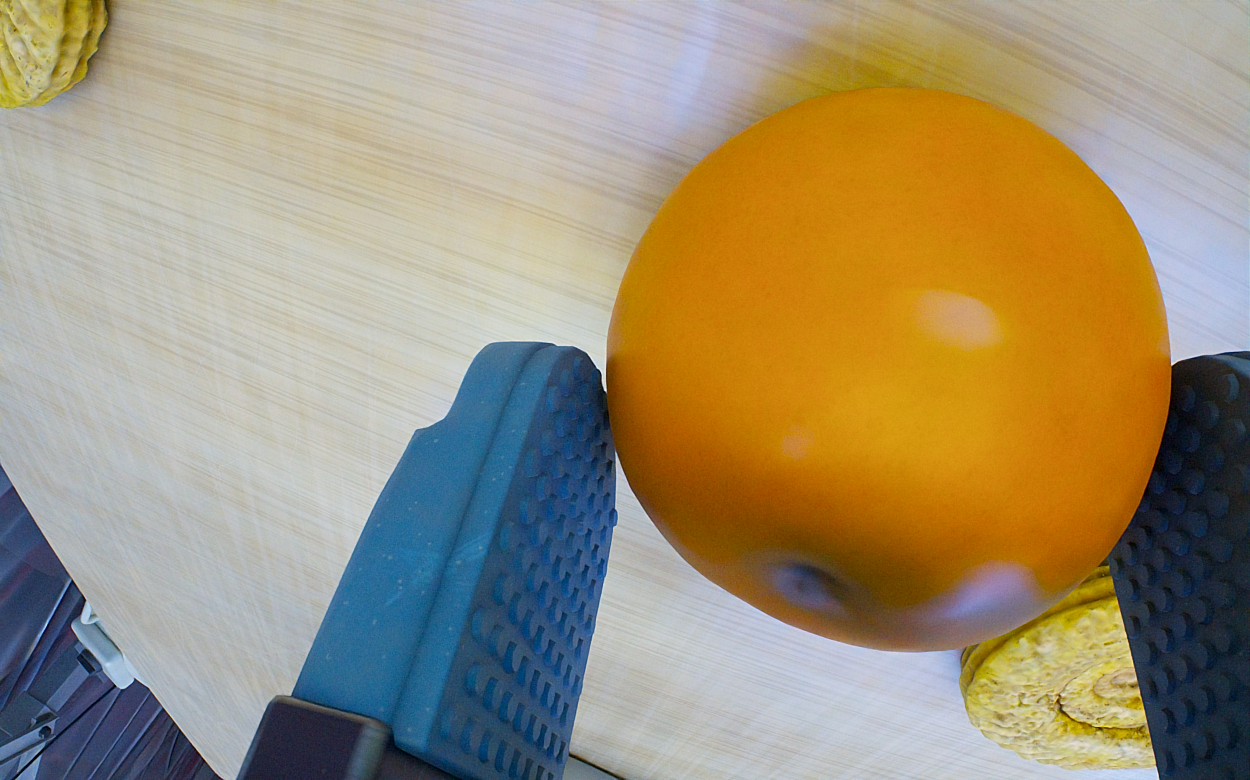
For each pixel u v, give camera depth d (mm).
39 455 242
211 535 233
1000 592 55
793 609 71
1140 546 69
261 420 177
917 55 85
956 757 197
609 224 115
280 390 167
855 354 50
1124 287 50
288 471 189
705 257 60
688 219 65
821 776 226
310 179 124
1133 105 80
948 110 56
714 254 59
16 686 2421
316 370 158
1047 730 148
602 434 86
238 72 113
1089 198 52
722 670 194
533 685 63
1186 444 61
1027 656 135
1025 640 134
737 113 97
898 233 50
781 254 54
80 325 176
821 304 52
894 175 52
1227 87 75
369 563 53
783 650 180
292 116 116
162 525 242
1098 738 148
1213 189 83
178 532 241
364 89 110
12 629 2341
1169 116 80
